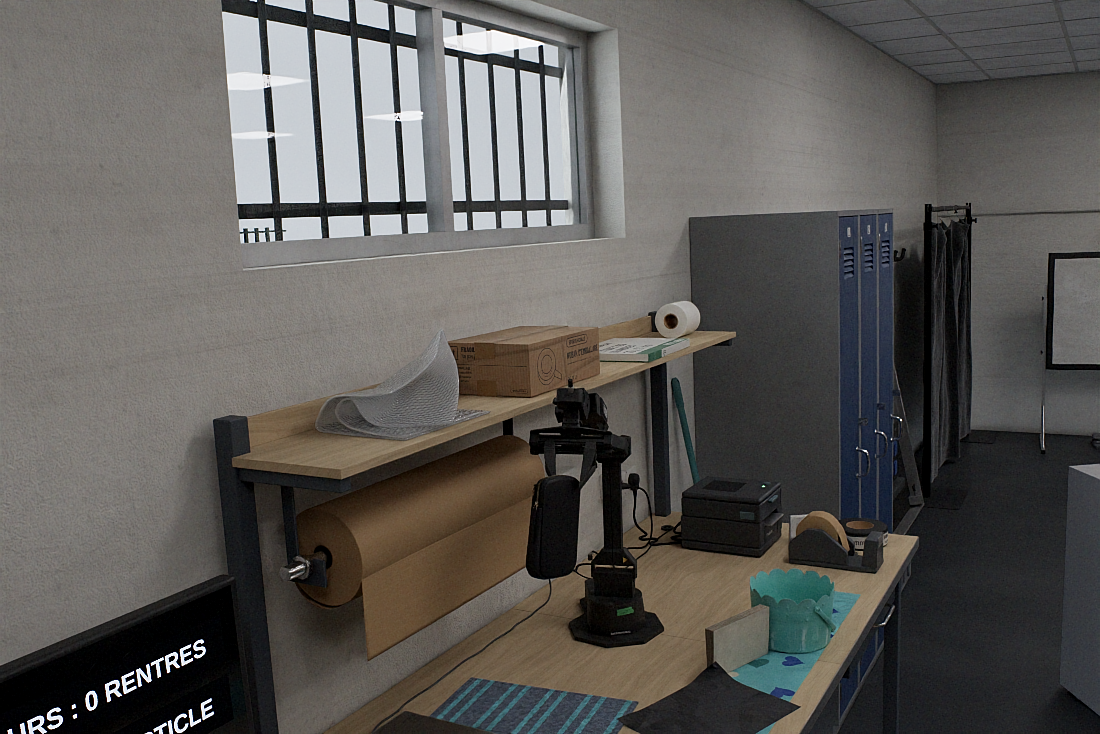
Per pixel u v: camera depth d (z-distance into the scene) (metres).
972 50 6.095
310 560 1.635
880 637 3.967
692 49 3.387
